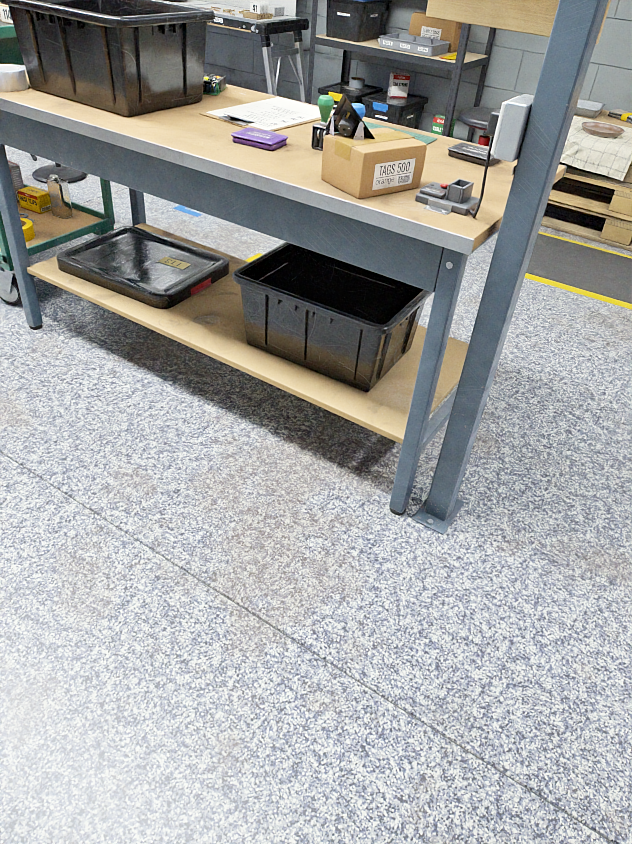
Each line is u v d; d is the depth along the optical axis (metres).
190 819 1.055
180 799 1.078
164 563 1.459
